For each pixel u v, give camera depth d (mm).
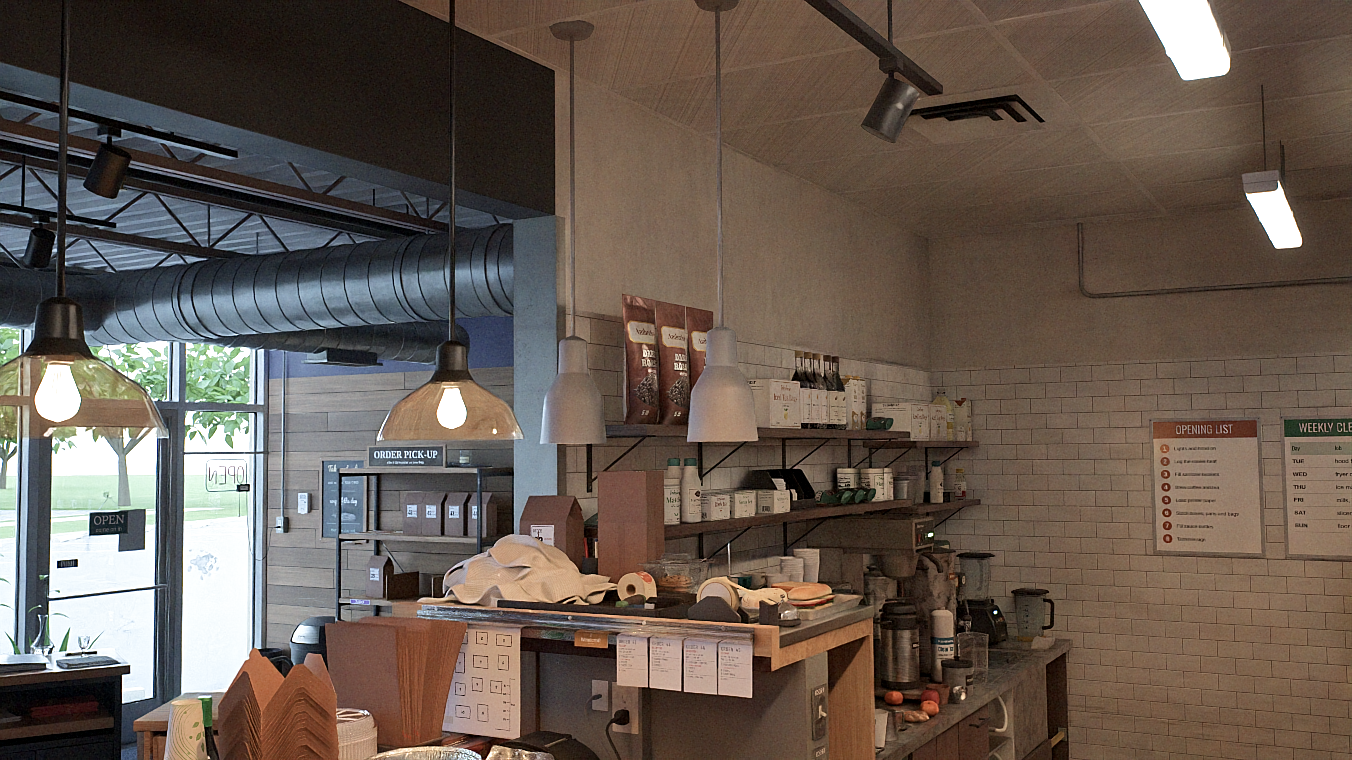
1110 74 3816
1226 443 5962
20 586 7499
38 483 7576
